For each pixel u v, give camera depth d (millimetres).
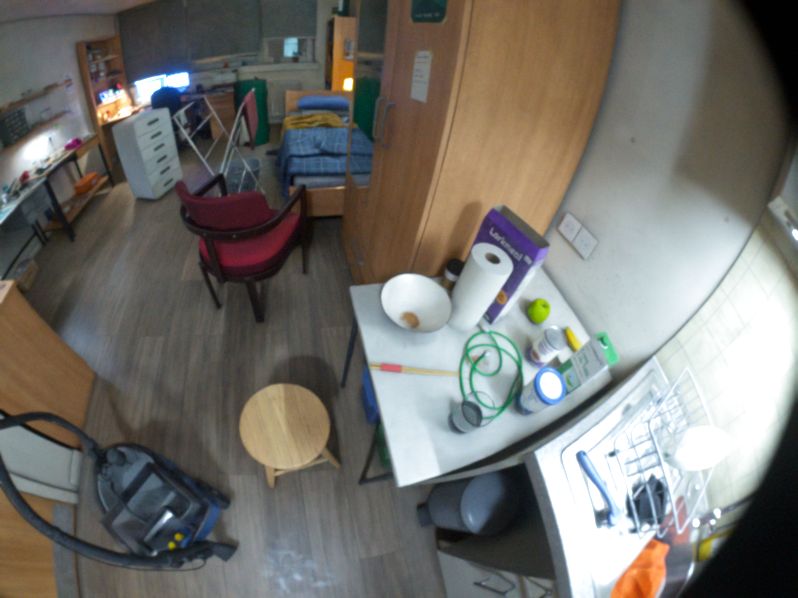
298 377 1322
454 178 660
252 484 908
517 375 588
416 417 530
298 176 1797
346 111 2934
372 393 997
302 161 1886
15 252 1540
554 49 413
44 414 506
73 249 1936
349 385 1299
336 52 3131
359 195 1406
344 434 1112
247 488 891
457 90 501
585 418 331
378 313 743
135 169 2278
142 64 3192
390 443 488
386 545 715
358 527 785
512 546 382
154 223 2242
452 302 682
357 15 1036
